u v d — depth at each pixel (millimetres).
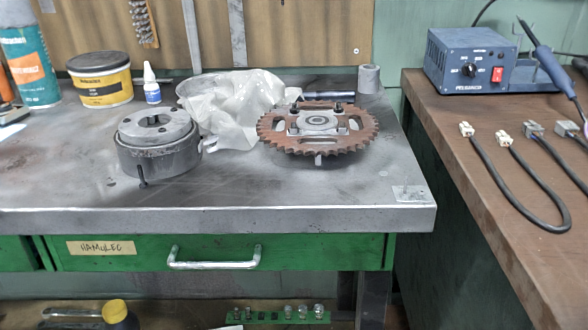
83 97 737
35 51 710
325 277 1178
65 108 750
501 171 515
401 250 963
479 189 484
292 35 821
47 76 737
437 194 690
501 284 465
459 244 592
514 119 639
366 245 551
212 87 813
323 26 811
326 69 873
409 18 817
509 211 448
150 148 519
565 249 397
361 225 492
